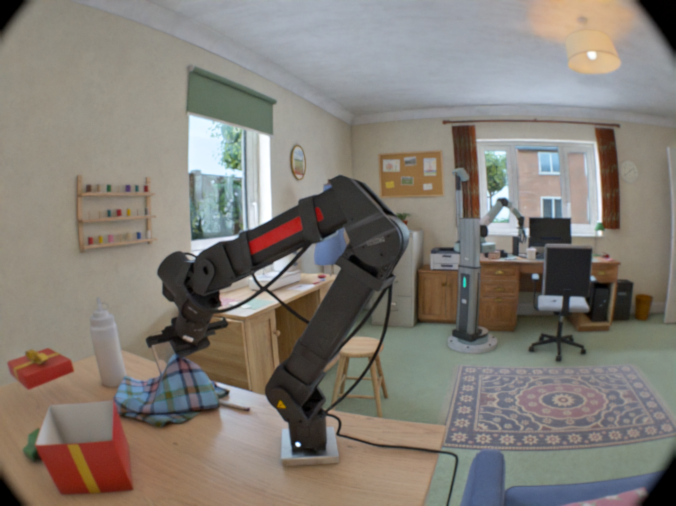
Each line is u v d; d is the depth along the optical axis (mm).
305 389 475
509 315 3260
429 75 2870
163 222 1825
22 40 844
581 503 529
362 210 410
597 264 2799
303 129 3284
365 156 4409
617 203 3106
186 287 511
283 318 2658
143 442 502
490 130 3738
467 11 1687
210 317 561
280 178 2943
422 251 4183
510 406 1911
